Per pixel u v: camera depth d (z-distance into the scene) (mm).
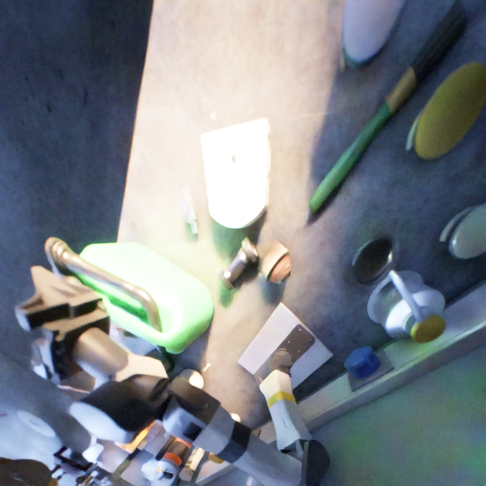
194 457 934
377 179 341
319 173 352
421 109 289
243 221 386
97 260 391
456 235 307
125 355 255
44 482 3108
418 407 328
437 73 270
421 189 336
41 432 3739
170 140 371
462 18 233
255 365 634
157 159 391
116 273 396
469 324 308
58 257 350
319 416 483
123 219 472
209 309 524
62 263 358
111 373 251
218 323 586
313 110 312
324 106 307
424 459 274
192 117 346
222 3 275
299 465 341
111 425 219
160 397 258
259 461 307
